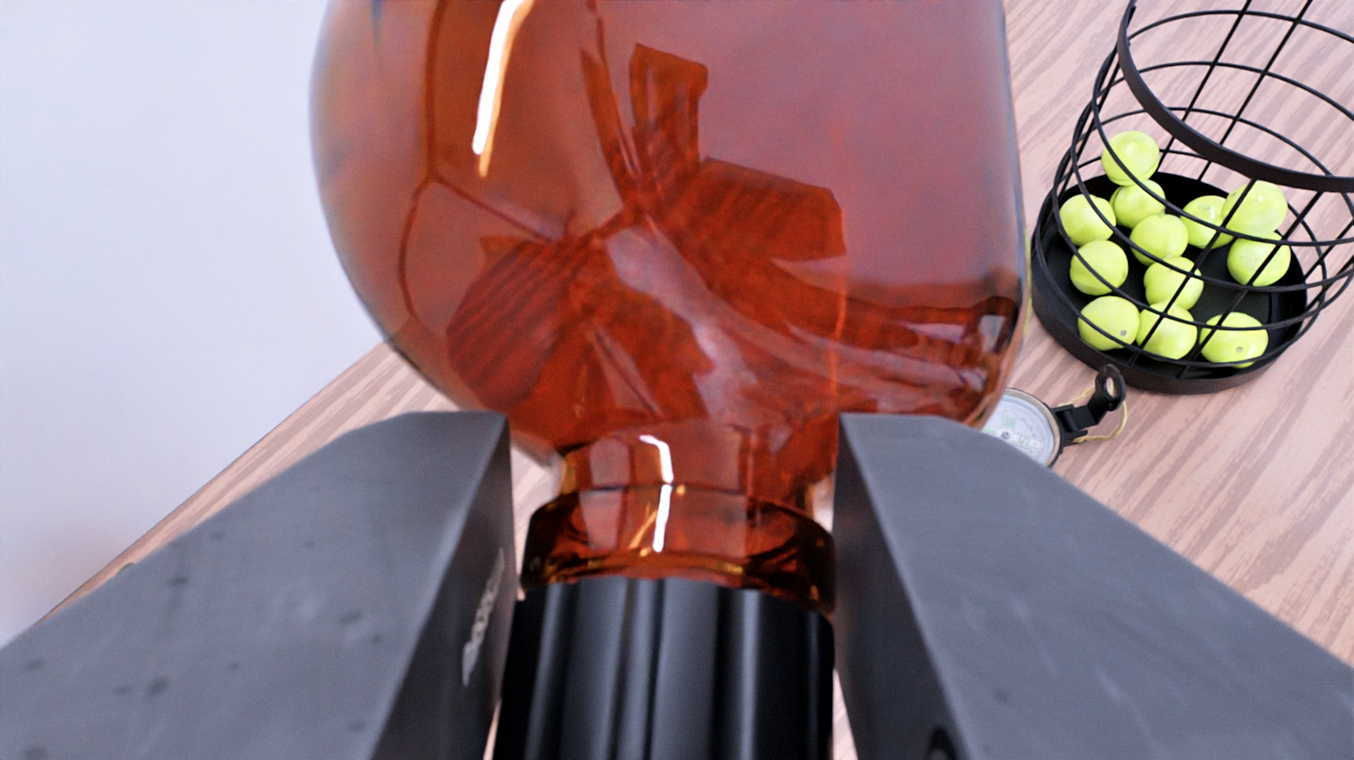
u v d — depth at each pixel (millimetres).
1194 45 694
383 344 592
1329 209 615
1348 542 505
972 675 63
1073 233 584
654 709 80
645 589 85
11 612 495
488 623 91
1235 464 530
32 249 395
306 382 563
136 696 61
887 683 78
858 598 90
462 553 79
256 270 488
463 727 81
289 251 497
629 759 79
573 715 82
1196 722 59
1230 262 573
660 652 82
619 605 84
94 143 389
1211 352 541
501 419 98
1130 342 546
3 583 480
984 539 78
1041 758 56
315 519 80
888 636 77
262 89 432
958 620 68
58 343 427
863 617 87
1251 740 58
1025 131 659
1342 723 60
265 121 443
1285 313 571
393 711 61
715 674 82
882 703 79
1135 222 587
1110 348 547
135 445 493
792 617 87
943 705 62
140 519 525
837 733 467
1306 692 62
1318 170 631
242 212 462
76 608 70
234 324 497
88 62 370
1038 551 77
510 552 103
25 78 357
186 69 400
